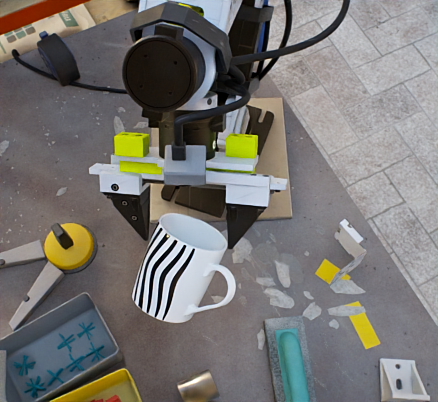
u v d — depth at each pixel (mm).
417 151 1922
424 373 872
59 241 885
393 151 1921
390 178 1883
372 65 2054
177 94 482
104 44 1105
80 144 1022
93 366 803
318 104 1991
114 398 834
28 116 1044
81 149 1018
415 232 1812
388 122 1964
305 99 1999
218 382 867
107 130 1033
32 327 840
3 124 1037
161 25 474
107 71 1081
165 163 514
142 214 630
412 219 1828
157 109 490
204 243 674
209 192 960
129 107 1051
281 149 1002
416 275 1758
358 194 1861
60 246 924
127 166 612
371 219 1828
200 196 957
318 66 2052
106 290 921
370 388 864
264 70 807
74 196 983
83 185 991
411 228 1817
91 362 874
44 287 905
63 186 990
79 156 1013
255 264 937
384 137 1942
